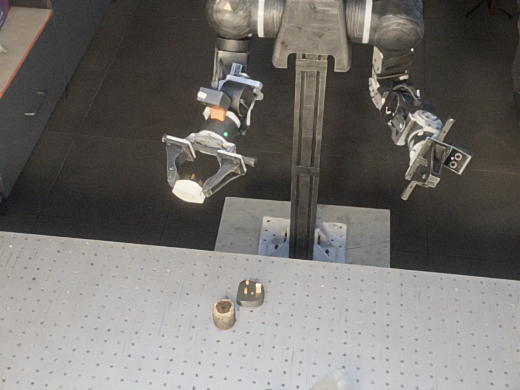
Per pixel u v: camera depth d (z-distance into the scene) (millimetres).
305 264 1558
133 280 1533
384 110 1590
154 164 2987
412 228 2734
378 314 1468
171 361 1408
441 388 1354
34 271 1552
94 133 3122
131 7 3807
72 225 2759
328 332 1440
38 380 1373
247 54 1533
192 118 3186
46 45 2965
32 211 2811
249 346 1419
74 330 1449
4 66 2719
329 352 1410
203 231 2732
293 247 1953
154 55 3512
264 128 3137
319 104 1629
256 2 1479
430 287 1514
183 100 3273
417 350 1412
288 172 2948
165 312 1476
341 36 1477
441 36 3600
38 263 1567
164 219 2776
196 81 3369
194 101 3268
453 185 2889
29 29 2886
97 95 3302
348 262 1994
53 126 3156
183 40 3598
